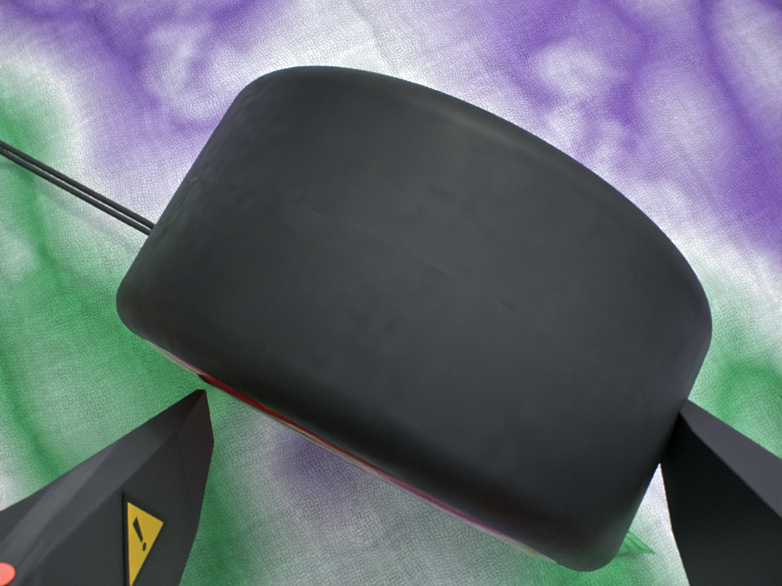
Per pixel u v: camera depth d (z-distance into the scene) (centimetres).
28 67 19.9
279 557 17.1
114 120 19.6
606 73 20.0
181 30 20.2
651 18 20.5
